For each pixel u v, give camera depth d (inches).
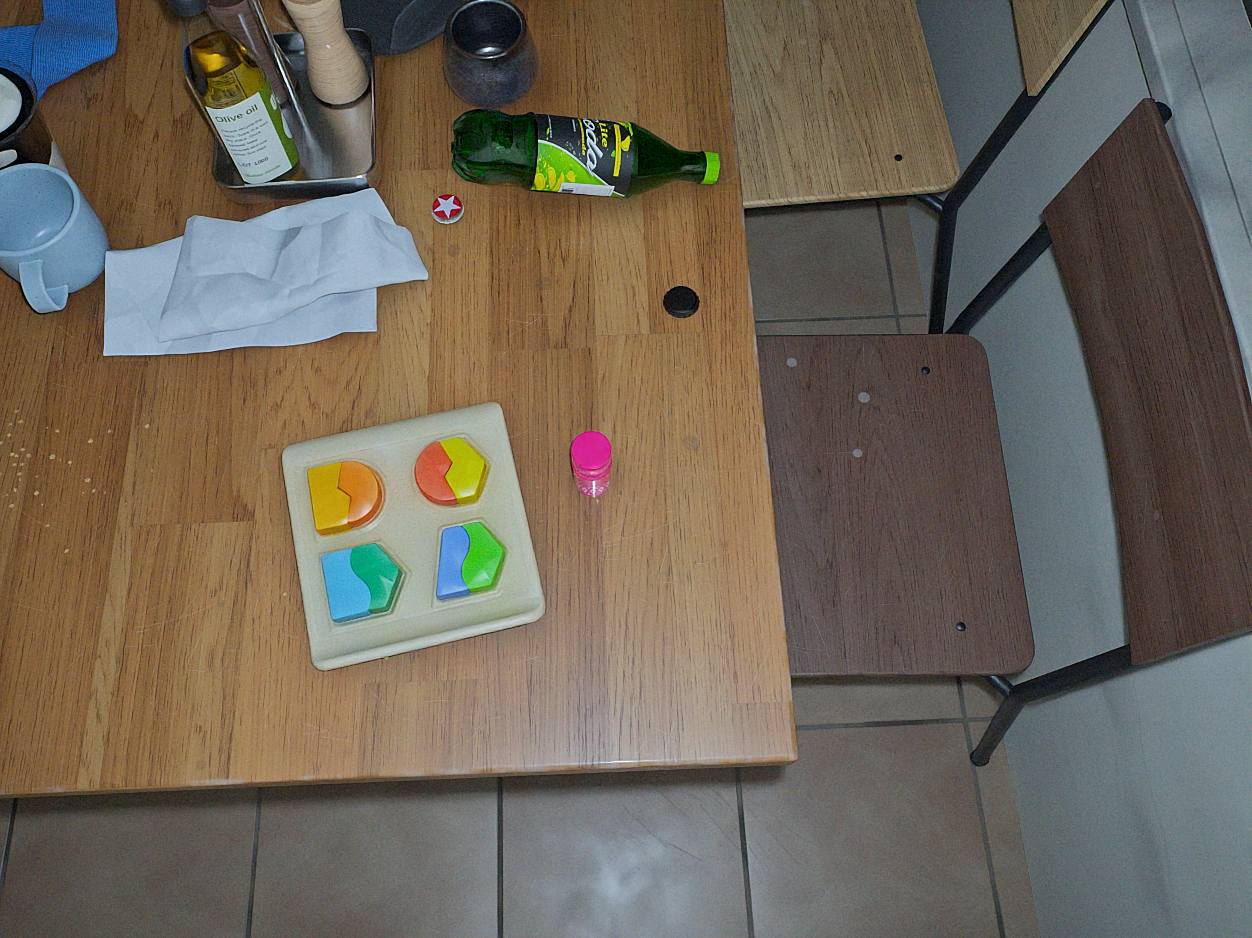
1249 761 36.25
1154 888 42.98
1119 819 45.65
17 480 32.18
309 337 34.01
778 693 29.90
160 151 36.87
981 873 55.85
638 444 32.79
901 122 52.13
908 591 43.06
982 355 47.23
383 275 33.86
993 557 43.64
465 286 34.91
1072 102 47.16
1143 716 43.21
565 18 39.32
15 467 32.34
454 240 35.58
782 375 46.77
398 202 36.15
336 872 55.61
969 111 59.67
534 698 29.80
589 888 55.41
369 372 33.67
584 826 56.57
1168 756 41.43
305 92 37.71
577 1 39.64
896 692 59.41
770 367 46.92
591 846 56.19
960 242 61.94
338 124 37.19
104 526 31.65
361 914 54.86
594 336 34.23
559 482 32.29
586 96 37.94
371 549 30.20
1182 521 33.18
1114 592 45.17
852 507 44.43
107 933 54.46
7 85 32.92
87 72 38.16
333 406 33.21
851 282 69.58
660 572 31.23
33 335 34.08
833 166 51.09
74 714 29.55
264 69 36.04
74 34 37.84
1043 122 50.18
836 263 70.13
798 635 42.34
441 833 56.38
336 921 54.72
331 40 35.14
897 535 43.98
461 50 35.18
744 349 34.09
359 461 31.56
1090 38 45.28
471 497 30.93
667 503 32.05
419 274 34.53
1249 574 29.92
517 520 31.18
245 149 33.84
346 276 33.41
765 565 31.33
